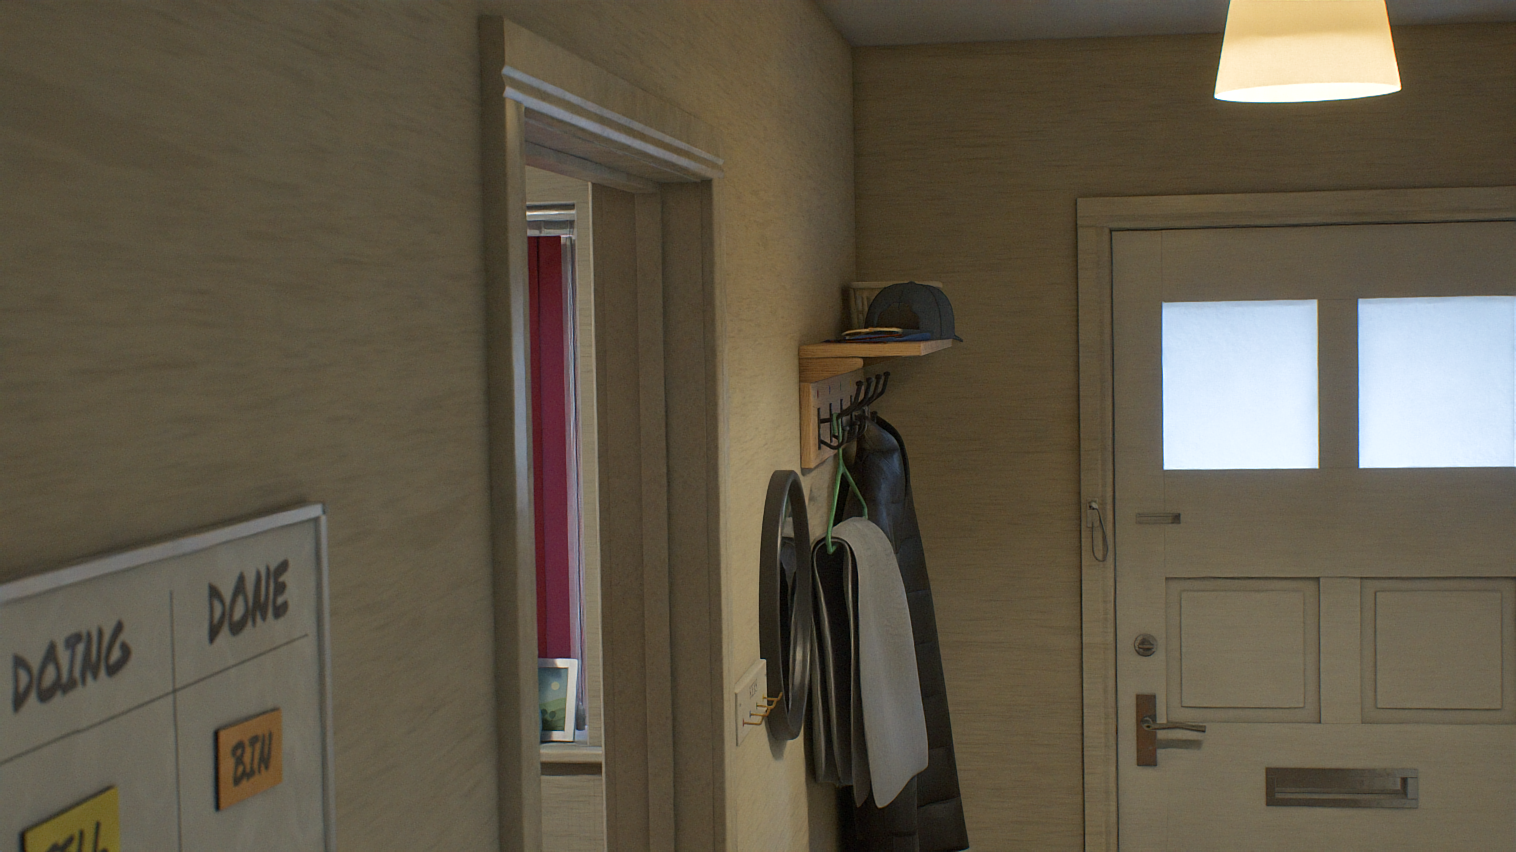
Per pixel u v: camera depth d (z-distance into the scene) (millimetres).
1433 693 4320
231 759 1083
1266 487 4341
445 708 1492
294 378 1209
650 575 2579
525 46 1660
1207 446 4367
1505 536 4278
